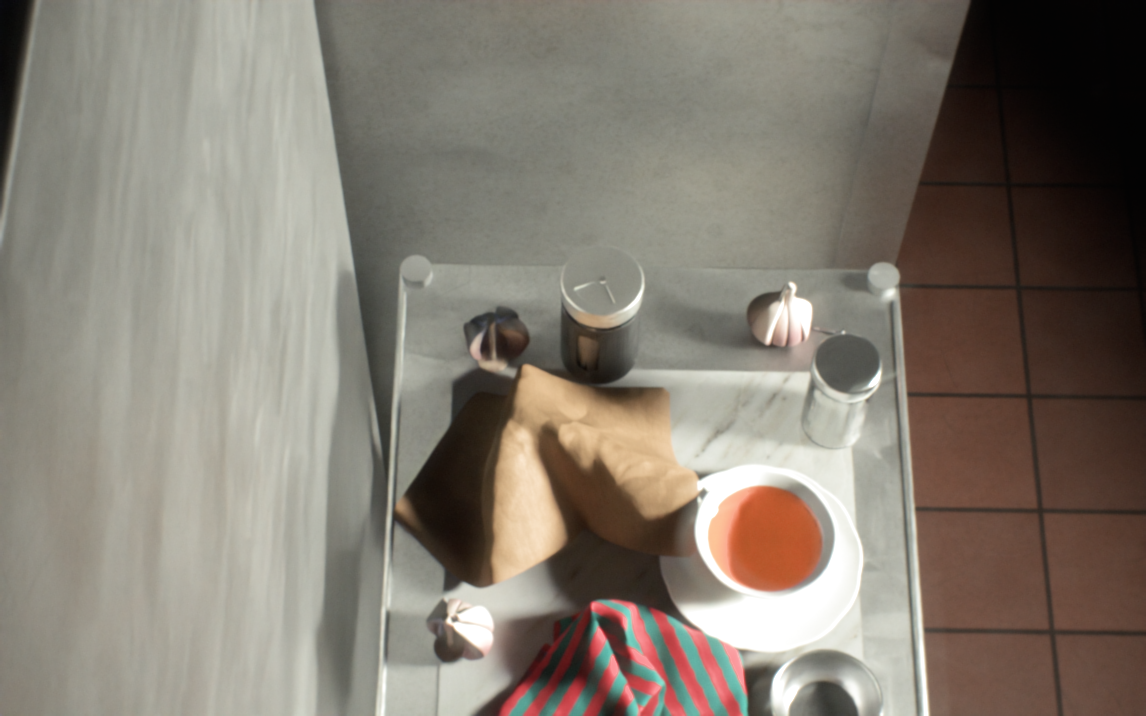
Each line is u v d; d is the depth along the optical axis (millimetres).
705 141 1706
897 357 1698
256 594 1261
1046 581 2517
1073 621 2494
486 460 1646
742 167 1739
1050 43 2878
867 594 1607
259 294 1254
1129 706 2447
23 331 705
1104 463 2589
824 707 1562
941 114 2823
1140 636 2486
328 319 1629
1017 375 2644
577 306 1595
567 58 1611
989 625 2491
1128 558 2532
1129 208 2758
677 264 1875
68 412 771
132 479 889
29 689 720
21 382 703
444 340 1704
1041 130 2813
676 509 1578
